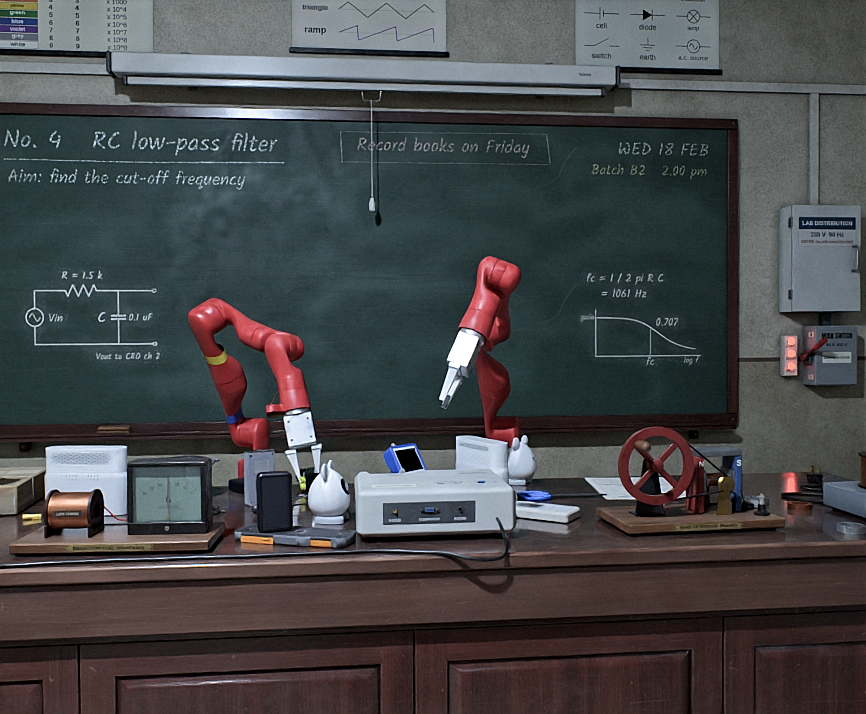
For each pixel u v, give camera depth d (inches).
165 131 126.16
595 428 130.98
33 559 54.72
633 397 134.75
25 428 124.40
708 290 135.76
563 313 133.26
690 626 58.22
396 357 130.53
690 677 58.55
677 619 58.17
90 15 125.53
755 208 137.35
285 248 128.39
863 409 140.02
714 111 136.29
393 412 130.64
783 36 137.31
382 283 130.09
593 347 133.89
